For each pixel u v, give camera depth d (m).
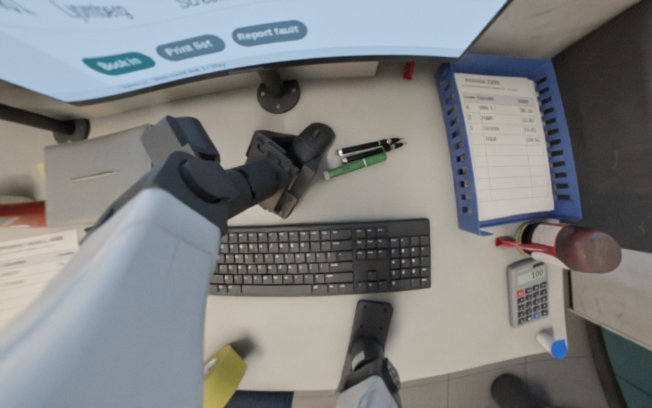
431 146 0.366
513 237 0.357
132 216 0.075
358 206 0.360
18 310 0.349
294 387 0.343
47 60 0.152
